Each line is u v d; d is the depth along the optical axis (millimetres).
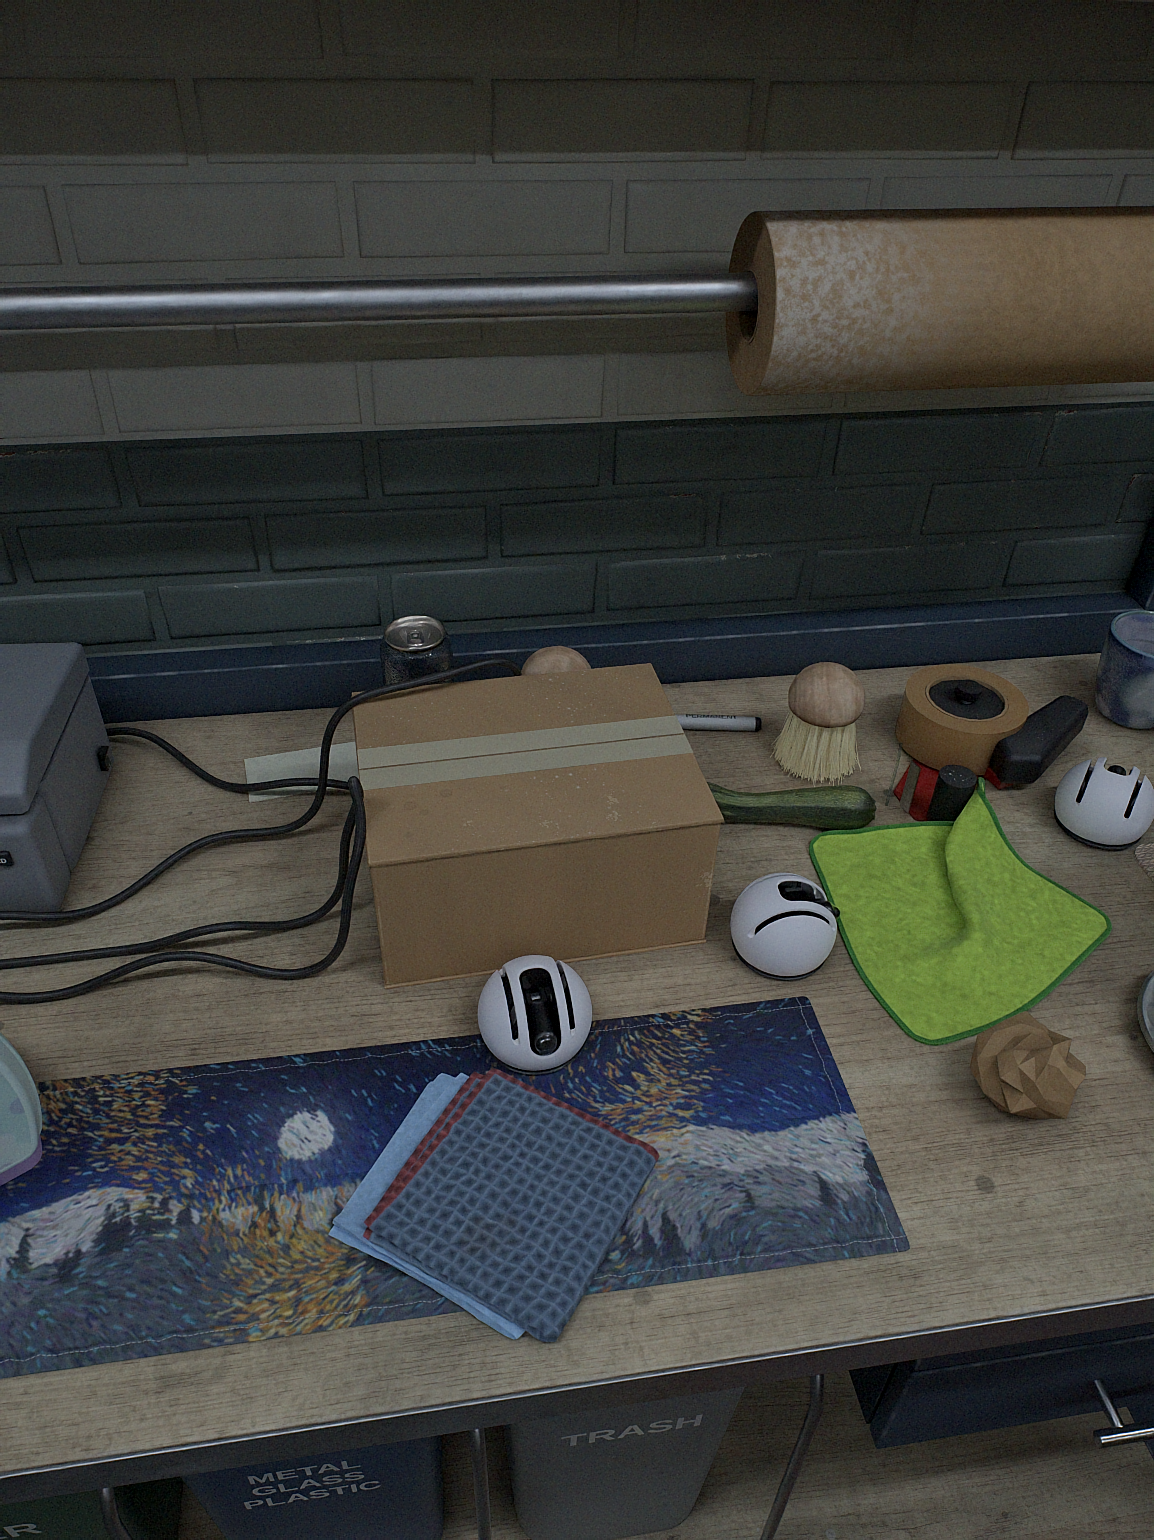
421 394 971
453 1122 730
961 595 1201
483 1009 769
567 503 1058
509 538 1070
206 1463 607
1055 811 1002
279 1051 788
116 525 1004
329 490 1013
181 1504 1238
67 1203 695
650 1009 825
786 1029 813
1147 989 831
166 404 943
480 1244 667
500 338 952
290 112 826
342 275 905
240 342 920
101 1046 788
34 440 949
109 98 804
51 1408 606
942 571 1172
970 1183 722
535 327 951
